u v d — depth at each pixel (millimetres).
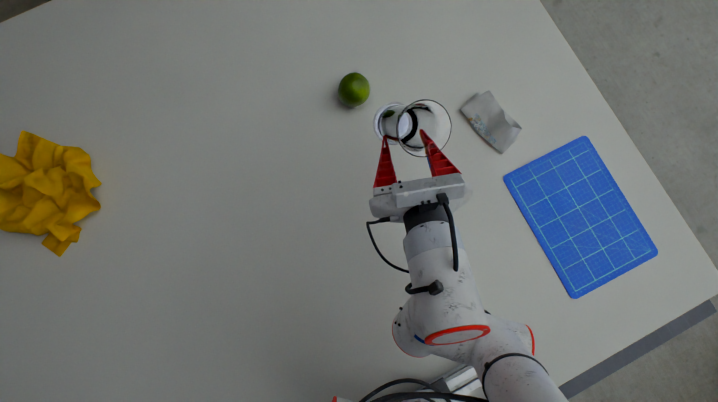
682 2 1686
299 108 866
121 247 817
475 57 887
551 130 860
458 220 828
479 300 458
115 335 789
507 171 845
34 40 890
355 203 833
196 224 825
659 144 1585
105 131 856
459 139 856
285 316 796
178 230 823
